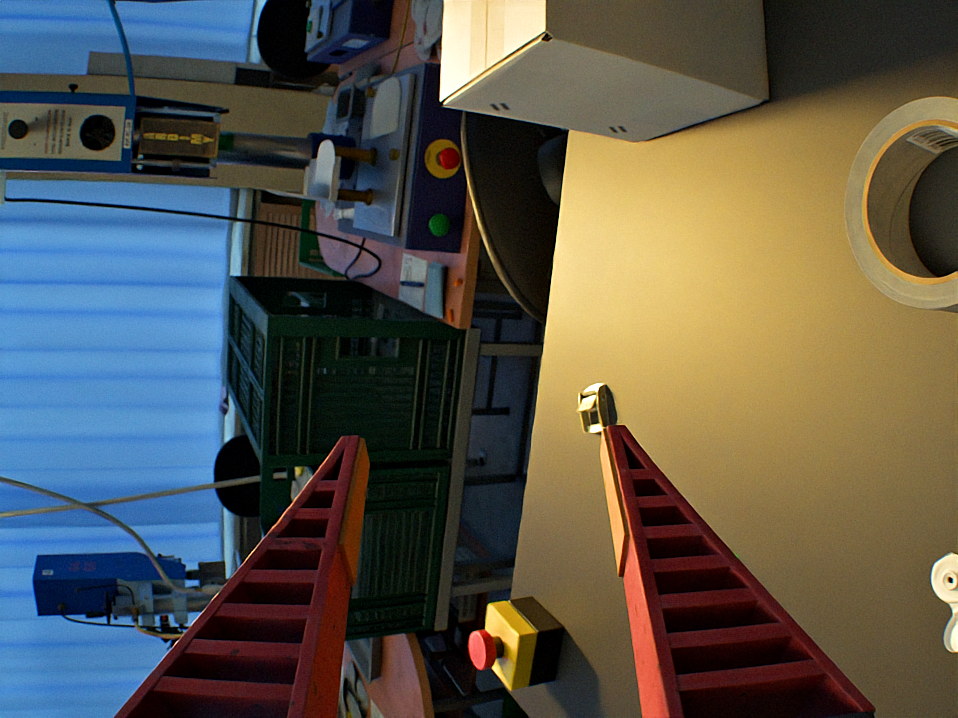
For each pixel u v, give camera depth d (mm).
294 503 140
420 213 1296
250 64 3244
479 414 2664
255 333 1461
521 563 790
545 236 922
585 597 679
